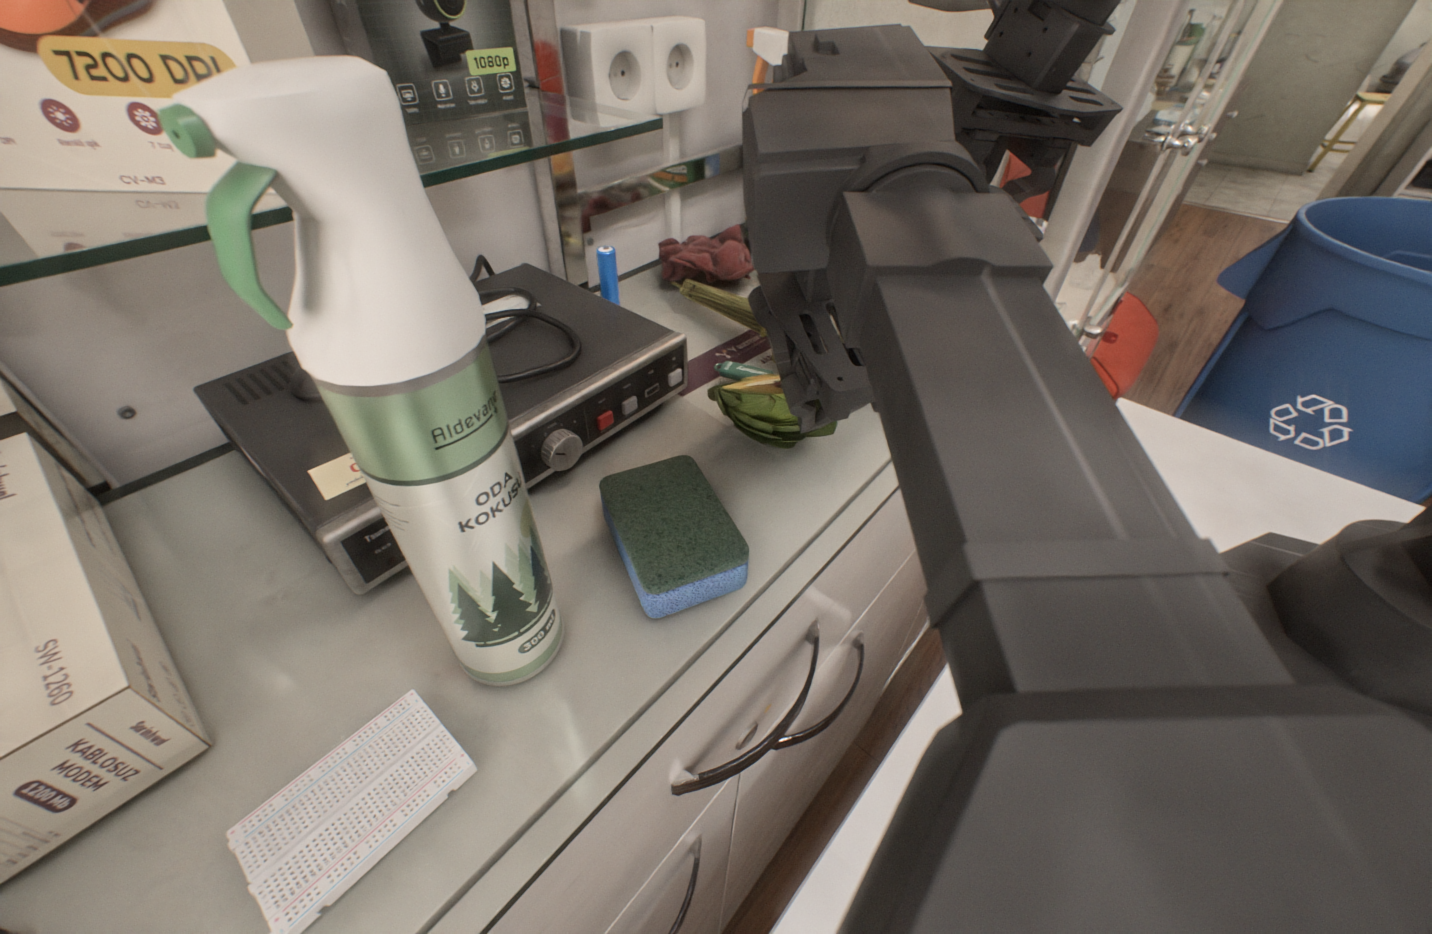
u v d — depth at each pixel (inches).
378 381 7.02
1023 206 63.68
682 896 21.49
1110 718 2.95
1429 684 16.17
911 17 33.36
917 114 6.85
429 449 7.88
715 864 23.82
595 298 20.26
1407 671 16.24
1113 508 3.98
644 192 26.31
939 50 12.52
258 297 6.08
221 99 5.24
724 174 30.98
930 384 4.68
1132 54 19.13
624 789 11.44
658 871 16.79
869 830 14.64
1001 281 5.54
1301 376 56.55
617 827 12.18
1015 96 12.09
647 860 15.28
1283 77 163.10
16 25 9.93
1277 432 59.56
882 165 6.15
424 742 10.86
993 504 3.98
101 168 11.36
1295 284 55.77
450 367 7.48
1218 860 2.59
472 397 7.97
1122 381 59.92
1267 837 2.64
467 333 7.53
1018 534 3.84
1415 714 16.79
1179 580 3.66
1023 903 2.50
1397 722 2.97
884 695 51.91
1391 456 55.18
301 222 6.51
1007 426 4.42
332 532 12.24
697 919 27.08
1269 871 2.57
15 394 14.17
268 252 17.52
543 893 10.70
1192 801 2.72
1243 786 2.77
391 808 10.04
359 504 12.91
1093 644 3.40
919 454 4.56
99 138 11.03
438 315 7.10
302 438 14.53
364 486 13.31
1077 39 12.26
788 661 16.96
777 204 6.72
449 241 21.51
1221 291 113.41
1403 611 15.99
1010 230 5.87
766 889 41.13
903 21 32.93
